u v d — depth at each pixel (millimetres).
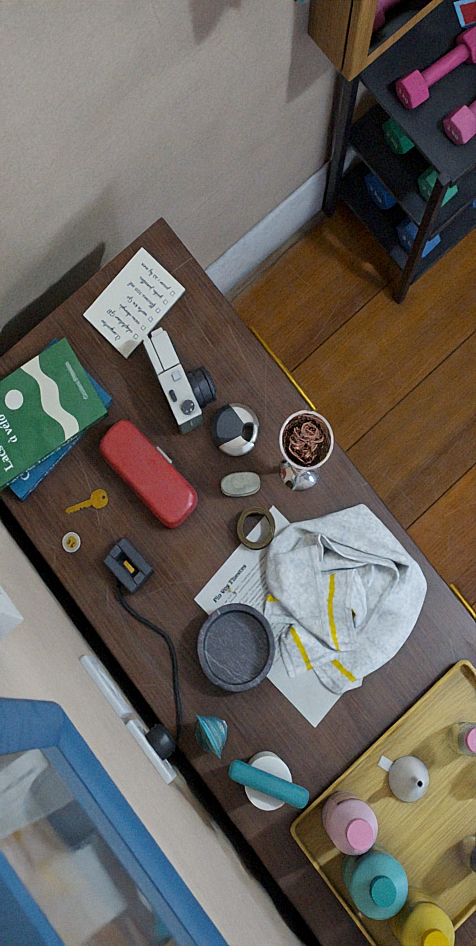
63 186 1526
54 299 1800
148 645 1498
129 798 928
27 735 607
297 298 2399
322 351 2378
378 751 1466
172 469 1498
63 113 1379
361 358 2374
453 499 2319
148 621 1498
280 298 2399
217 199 1986
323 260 2413
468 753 1464
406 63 1905
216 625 1489
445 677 1462
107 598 1509
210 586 1509
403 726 1471
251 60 1651
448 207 2092
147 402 1557
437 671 1488
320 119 2054
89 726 998
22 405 1514
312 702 1481
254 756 1411
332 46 1670
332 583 1479
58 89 1328
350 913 1411
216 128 1748
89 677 1263
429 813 1451
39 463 1517
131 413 1554
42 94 1311
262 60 1679
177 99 1575
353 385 2364
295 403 1554
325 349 2378
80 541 1523
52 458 1522
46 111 1347
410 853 1442
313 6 1640
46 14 1196
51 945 371
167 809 1109
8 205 1455
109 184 1625
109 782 716
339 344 2380
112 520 1528
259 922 1175
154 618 1504
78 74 1335
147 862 697
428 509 2316
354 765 1443
